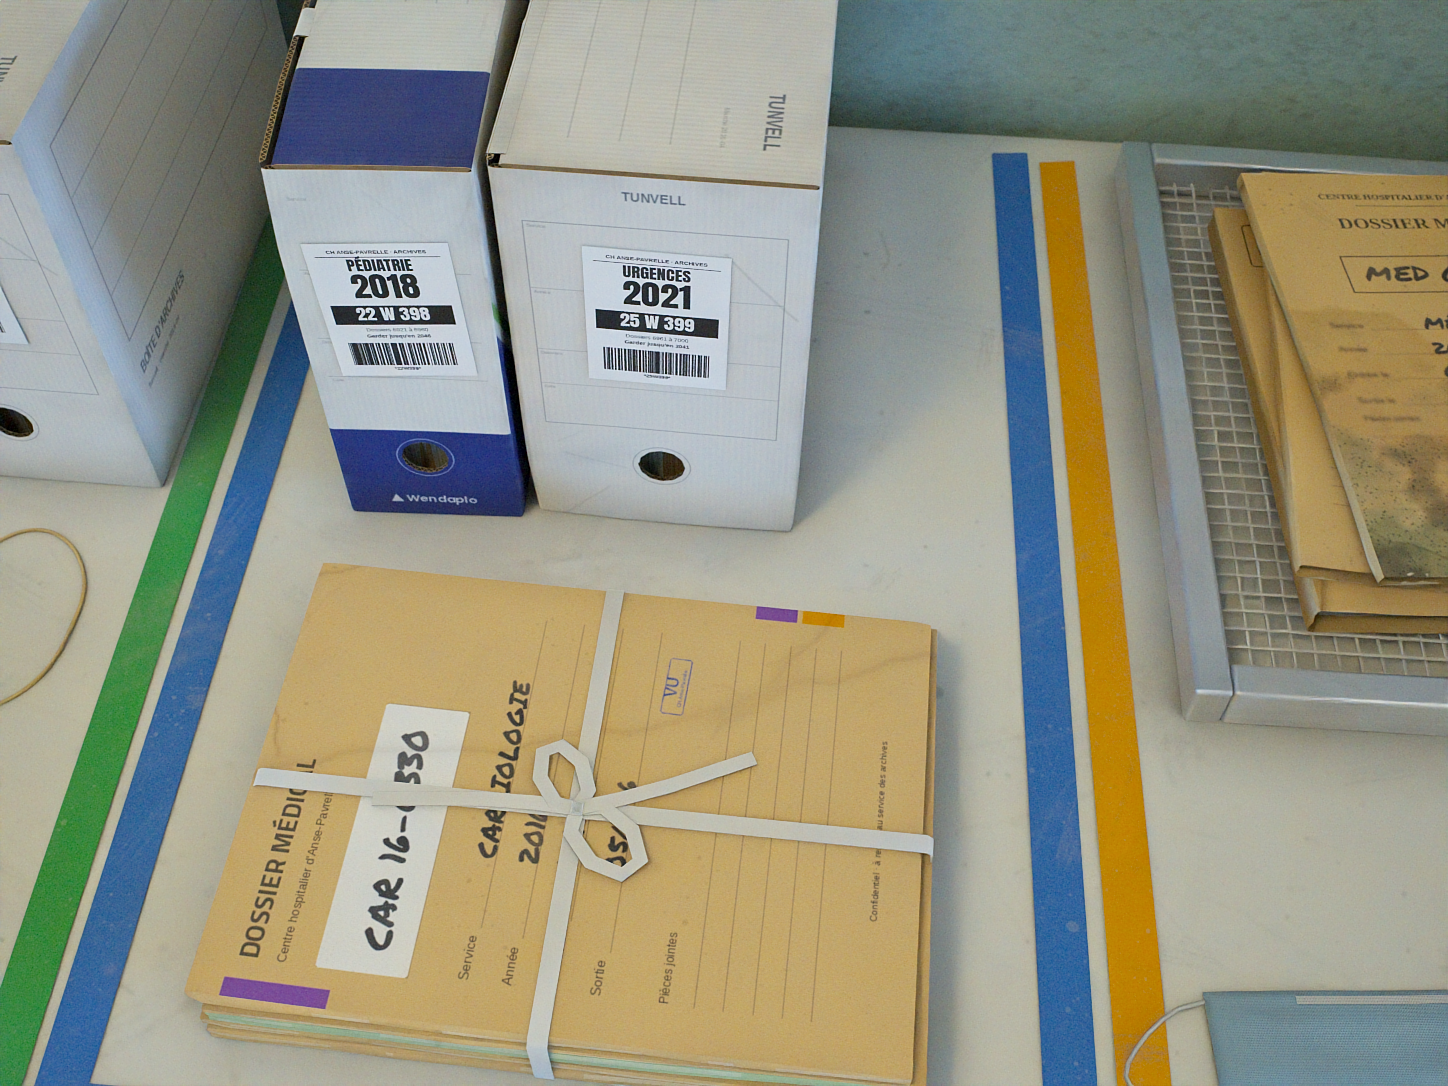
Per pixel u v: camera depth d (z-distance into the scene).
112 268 0.809
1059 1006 0.721
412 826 0.724
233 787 0.785
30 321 0.791
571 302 0.751
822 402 0.944
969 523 0.890
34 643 0.835
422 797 0.730
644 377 0.787
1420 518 0.830
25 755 0.795
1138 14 1.031
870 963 0.686
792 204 0.688
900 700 0.766
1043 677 0.828
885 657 0.781
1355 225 0.968
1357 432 0.865
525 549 0.876
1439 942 0.741
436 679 0.771
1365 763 0.799
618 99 0.711
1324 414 0.875
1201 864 0.765
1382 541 0.821
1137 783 0.791
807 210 0.690
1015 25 1.045
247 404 0.939
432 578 0.809
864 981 0.681
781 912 0.700
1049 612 0.853
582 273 0.734
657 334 0.761
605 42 0.737
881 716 0.761
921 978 0.691
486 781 0.738
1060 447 0.925
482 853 0.716
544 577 0.865
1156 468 0.902
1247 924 0.746
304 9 0.751
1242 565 0.874
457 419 0.821
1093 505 0.898
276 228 0.716
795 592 0.860
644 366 0.780
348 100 0.710
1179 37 1.042
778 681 0.772
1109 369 0.963
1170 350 0.932
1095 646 0.840
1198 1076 0.702
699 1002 0.675
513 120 0.701
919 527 0.888
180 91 0.876
